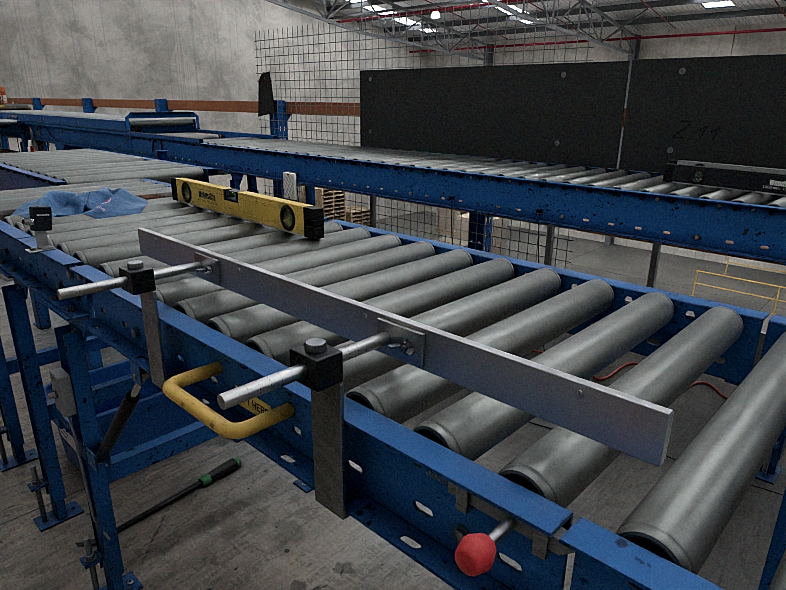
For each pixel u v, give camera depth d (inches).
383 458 20.09
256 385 17.05
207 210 55.36
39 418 53.18
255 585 49.66
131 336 34.31
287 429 24.17
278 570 51.26
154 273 27.95
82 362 41.48
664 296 31.18
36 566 51.40
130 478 63.44
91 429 43.08
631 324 27.71
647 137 87.90
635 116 88.43
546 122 98.57
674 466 17.01
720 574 51.16
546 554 14.67
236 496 60.74
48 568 51.20
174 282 32.54
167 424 66.05
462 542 14.15
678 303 31.33
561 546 14.39
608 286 33.35
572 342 24.93
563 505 16.47
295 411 23.41
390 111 122.42
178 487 62.05
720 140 81.12
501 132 105.05
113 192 56.45
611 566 13.36
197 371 26.28
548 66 96.03
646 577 13.06
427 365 20.12
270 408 24.73
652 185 76.52
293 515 58.05
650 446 15.07
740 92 78.12
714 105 80.64
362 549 53.75
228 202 50.41
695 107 82.37
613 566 13.36
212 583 49.82
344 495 20.14
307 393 21.09
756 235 61.31
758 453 18.04
